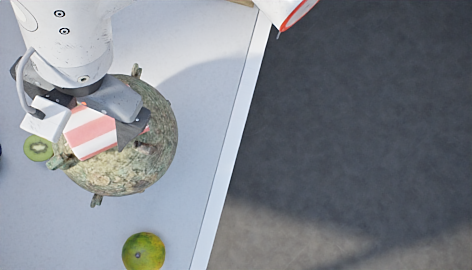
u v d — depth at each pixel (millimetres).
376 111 1699
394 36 1714
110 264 895
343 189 1684
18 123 910
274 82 1705
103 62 444
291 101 1701
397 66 1708
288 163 1689
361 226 1676
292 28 1716
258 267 1669
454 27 1716
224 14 922
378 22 1717
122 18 921
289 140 1693
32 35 387
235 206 1680
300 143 1693
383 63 1709
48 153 870
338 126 1696
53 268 895
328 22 1717
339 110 1699
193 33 919
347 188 1684
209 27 920
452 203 1681
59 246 897
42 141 870
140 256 833
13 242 897
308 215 1679
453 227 1676
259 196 1682
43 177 904
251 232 1675
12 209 901
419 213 1679
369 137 1694
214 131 909
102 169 680
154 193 902
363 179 1686
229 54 917
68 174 714
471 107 1700
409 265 1669
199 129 909
